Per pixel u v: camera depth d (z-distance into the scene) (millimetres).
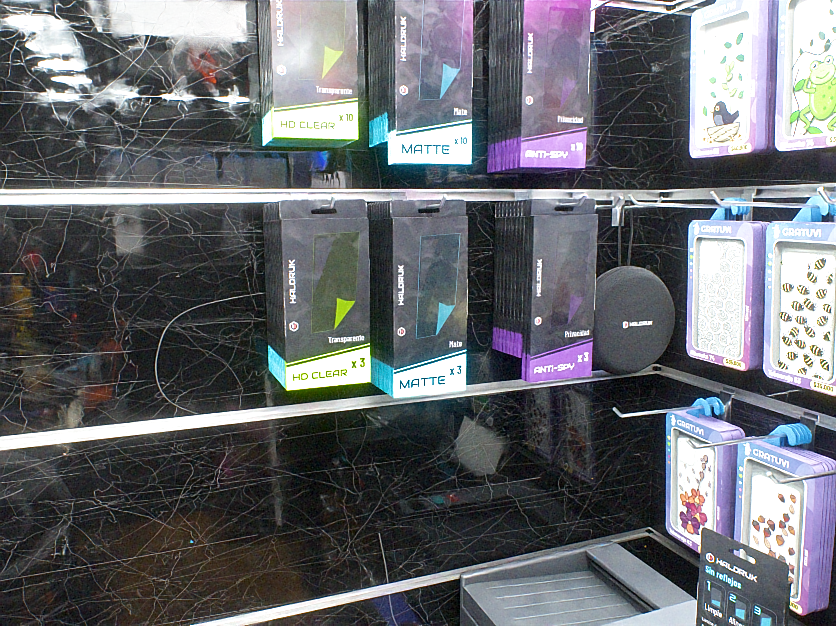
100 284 817
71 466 832
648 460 1163
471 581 1034
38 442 817
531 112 881
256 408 906
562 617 962
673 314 1069
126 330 835
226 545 916
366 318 800
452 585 1054
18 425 805
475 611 991
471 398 1022
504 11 900
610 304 1020
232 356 886
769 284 864
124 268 825
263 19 798
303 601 967
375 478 982
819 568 836
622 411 1128
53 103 774
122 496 859
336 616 989
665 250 1105
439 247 846
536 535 1098
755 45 850
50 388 812
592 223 918
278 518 937
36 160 775
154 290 840
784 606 678
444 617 1056
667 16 1058
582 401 1096
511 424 1053
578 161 918
